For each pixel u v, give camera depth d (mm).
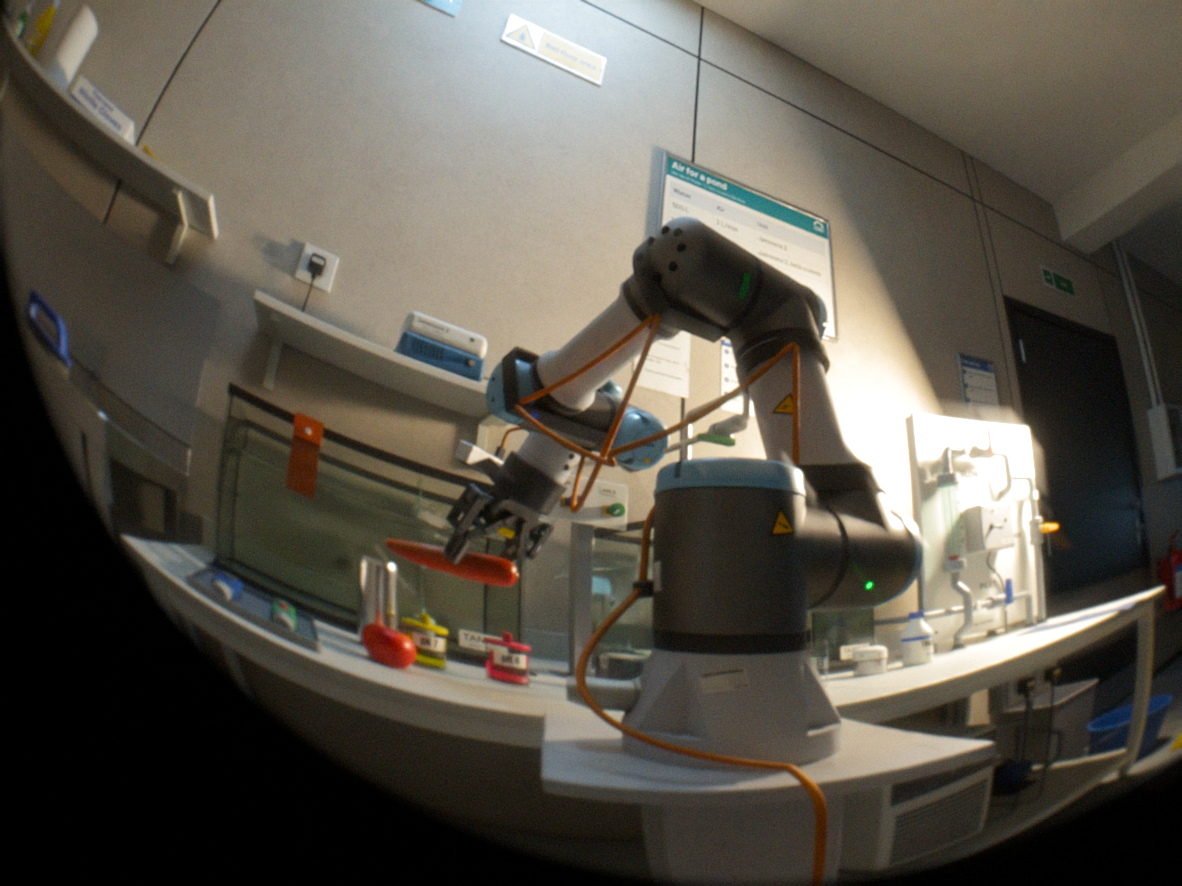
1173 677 1568
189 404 778
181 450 699
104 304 710
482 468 672
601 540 1198
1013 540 1348
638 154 1903
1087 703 1150
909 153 2798
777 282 569
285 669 275
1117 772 663
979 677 689
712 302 522
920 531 1287
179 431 725
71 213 711
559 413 561
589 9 2111
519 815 553
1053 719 1071
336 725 502
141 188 888
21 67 582
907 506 1723
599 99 1928
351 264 1212
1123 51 2642
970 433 1561
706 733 220
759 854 150
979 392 2192
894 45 2644
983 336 2410
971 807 541
